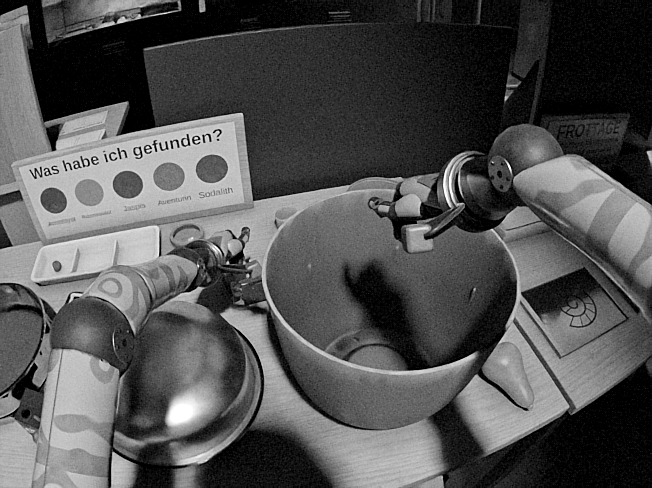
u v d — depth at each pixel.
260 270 0.522
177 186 0.889
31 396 0.479
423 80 0.968
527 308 0.753
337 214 0.595
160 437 0.462
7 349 0.614
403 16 3.372
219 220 0.941
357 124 0.994
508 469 0.827
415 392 0.381
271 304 0.424
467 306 0.577
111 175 0.827
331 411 0.469
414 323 0.662
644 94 1.201
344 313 0.673
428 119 1.037
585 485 0.925
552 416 0.515
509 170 0.242
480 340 0.522
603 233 0.182
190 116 0.871
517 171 0.239
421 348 0.645
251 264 0.523
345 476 0.479
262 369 0.622
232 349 0.577
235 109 0.891
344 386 0.396
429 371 0.353
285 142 0.971
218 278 0.561
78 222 0.862
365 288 0.672
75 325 0.261
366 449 0.512
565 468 1.002
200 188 0.908
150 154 0.828
